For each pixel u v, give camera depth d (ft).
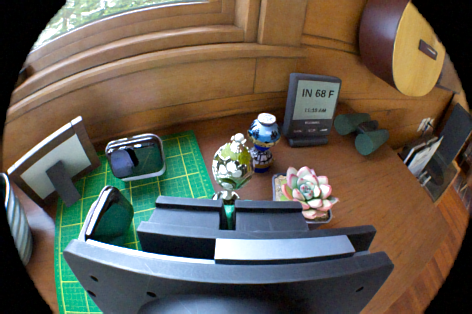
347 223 1.025
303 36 1.285
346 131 1.485
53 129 0.999
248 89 1.421
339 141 1.490
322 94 1.221
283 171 1.248
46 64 0.864
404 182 1.255
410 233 0.963
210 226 0.225
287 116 1.304
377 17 0.895
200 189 1.110
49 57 0.845
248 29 1.144
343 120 1.480
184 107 1.413
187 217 0.237
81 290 0.640
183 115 1.457
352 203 1.116
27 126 0.857
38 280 0.581
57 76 0.836
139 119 1.336
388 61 1.006
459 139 2.760
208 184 1.135
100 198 0.695
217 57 1.112
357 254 0.188
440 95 2.858
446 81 1.990
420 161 1.833
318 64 1.508
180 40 1.060
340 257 0.172
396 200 1.139
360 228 0.203
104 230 0.649
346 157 1.377
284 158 1.321
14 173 0.581
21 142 0.889
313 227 0.856
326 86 1.191
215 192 1.116
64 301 0.565
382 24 0.885
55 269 0.662
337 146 1.447
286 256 0.171
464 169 6.321
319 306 0.165
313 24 1.218
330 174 1.258
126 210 0.798
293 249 0.179
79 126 0.842
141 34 1.084
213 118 1.575
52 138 0.732
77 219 0.888
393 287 0.743
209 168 1.224
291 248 0.181
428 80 1.255
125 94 1.109
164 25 1.117
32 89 0.772
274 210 0.254
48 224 0.827
